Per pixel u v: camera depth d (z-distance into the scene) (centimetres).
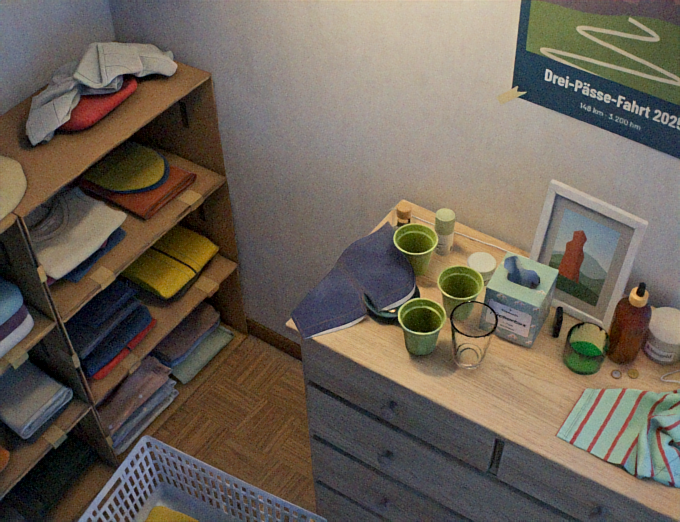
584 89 151.1
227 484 219.8
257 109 211.5
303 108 201.3
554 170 168.2
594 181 163.7
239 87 210.2
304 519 234.9
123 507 224.0
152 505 237.7
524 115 164.2
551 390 157.8
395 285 175.1
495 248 185.7
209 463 249.0
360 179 205.4
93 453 240.1
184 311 244.8
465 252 185.1
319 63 188.6
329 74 189.0
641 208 160.6
